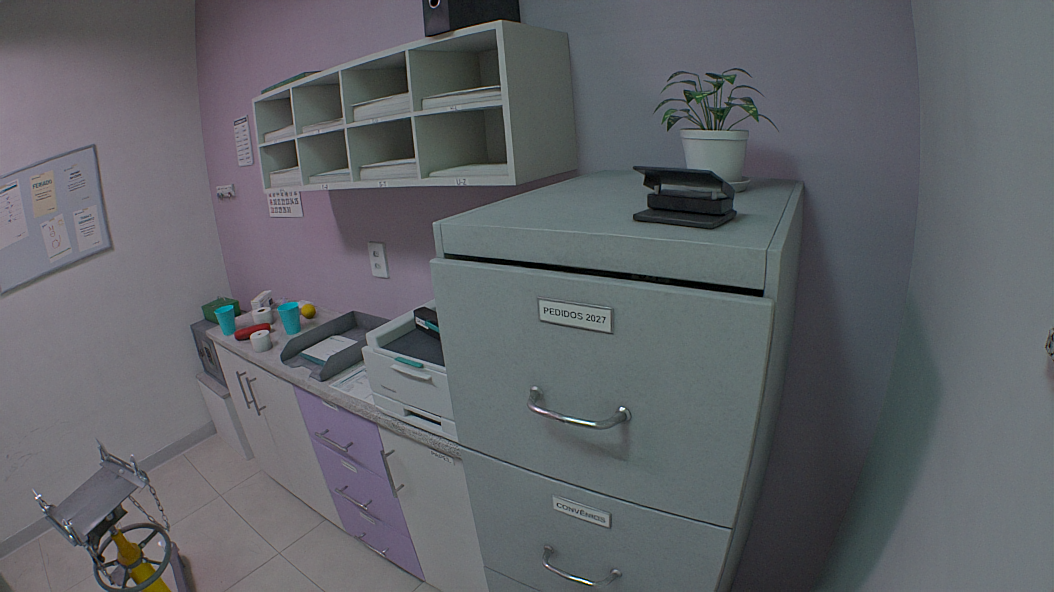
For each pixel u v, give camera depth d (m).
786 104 0.888
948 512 0.365
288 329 1.792
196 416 2.498
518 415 0.723
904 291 0.858
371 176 1.263
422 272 1.640
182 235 2.334
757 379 0.504
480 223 0.680
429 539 1.401
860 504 0.909
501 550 0.882
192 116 2.247
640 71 1.039
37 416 1.594
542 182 1.281
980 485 0.301
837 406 1.023
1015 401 0.268
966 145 0.452
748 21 0.864
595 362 0.617
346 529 1.776
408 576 1.683
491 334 0.698
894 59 0.715
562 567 0.801
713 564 0.617
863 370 0.962
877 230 0.860
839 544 1.008
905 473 0.604
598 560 0.743
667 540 0.649
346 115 1.221
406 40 1.359
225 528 1.867
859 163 0.840
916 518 0.475
